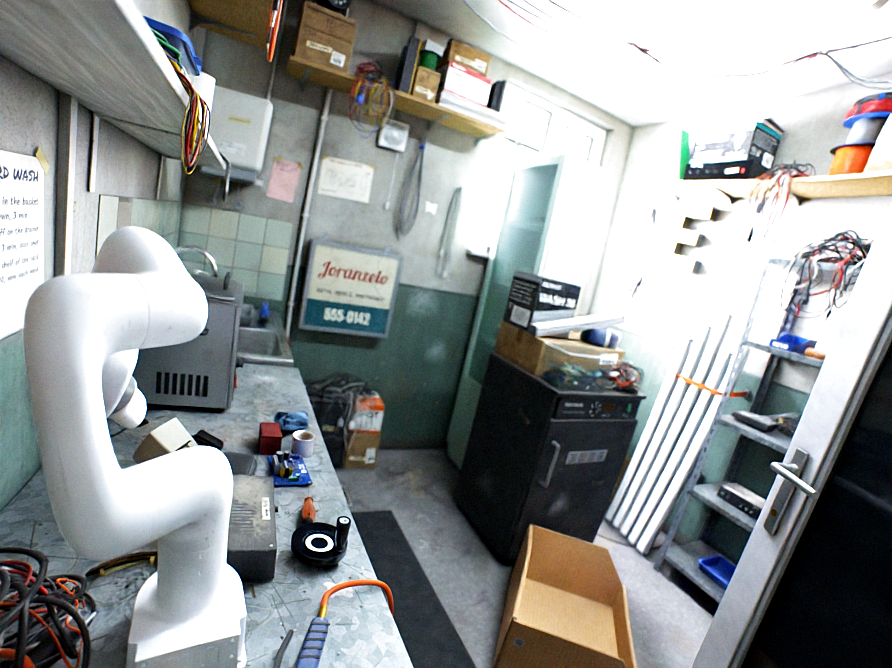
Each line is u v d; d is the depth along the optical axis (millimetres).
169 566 445
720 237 2426
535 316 2036
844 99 1930
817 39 1680
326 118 2201
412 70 2086
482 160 2669
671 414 2363
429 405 2987
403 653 563
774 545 900
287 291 2396
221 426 1069
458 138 2566
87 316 347
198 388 1087
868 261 834
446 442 3130
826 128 1976
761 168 2097
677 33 1834
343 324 2501
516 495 1941
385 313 2591
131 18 318
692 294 2569
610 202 3183
